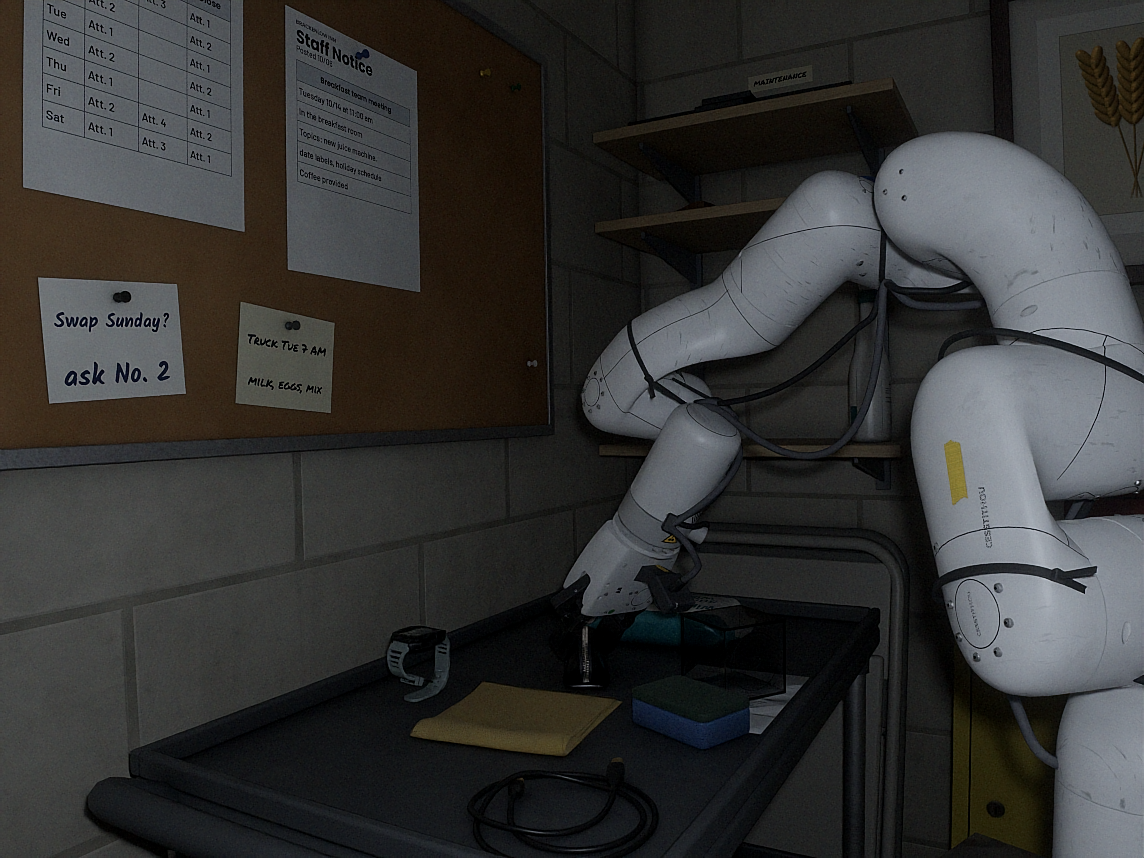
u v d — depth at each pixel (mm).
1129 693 468
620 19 1615
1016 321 524
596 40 1527
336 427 939
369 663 914
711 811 559
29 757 656
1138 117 1247
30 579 660
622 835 572
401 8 1034
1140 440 468
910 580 1456
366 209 980
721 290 757
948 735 1431
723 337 757
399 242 1030
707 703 739
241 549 844
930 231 569
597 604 866
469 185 1159
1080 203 519
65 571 686
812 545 1462
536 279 1311
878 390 1282
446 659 887
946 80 1400
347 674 881
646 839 560
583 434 1474
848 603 1417
